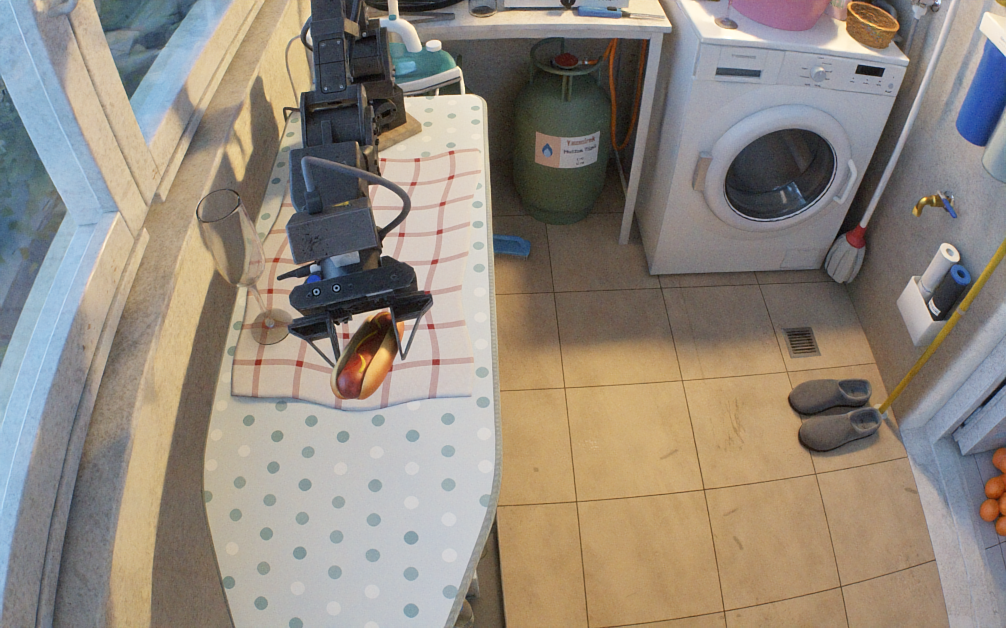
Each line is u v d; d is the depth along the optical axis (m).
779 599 1.375
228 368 0.775
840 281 1.883
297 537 0.642
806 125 1.498
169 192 0.786
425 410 0.744
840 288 1.986
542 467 1.625
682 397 1.747
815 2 1.299
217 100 0.917
